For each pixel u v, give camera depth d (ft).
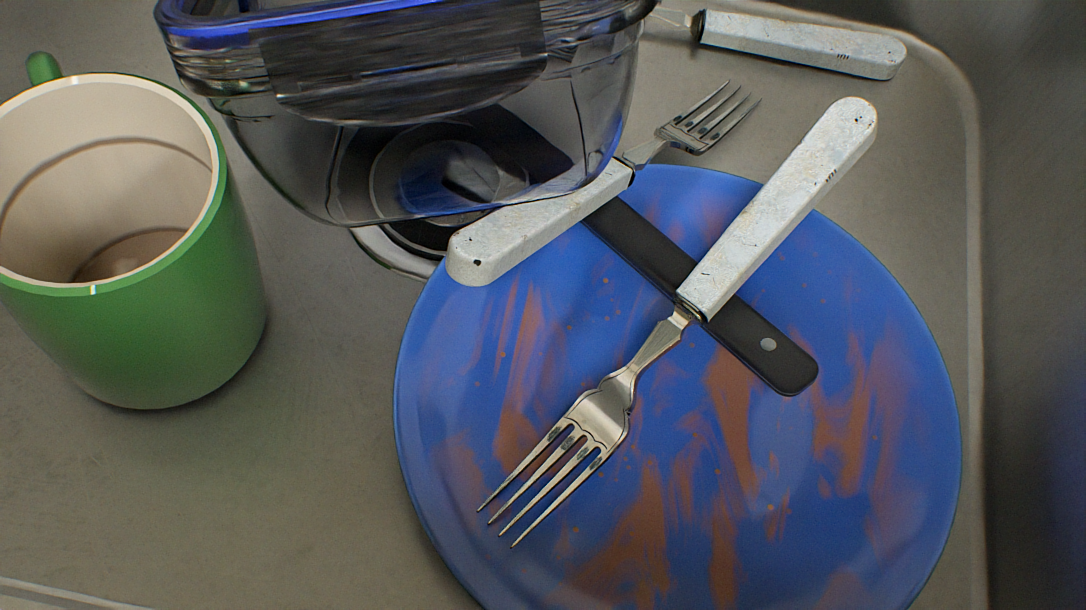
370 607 1.078
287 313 1.224
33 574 1.063
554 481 1.088
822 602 1.081
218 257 0.976
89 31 1.391
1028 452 1.131
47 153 1.047
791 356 1.069
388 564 1.100
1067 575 1.012
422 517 1.057
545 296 1.235
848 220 1.356
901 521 1.123
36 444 1.126
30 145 1.021
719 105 1.409
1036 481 1.103
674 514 1.131
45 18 1.395
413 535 1.116
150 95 1.003
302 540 1.103
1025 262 1.235
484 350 1.190
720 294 1.078
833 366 1.224
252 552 1.093
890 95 1.461
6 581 0.527
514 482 1.125
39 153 1.038
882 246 1.342
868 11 1.494
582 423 1.107
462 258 1.025
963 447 1.221
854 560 1.108
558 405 1.178
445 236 1.290
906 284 1.318
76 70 1.360
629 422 1.090
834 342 1.236
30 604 0.515
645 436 1.170
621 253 1.176
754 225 1.090
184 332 1.007
